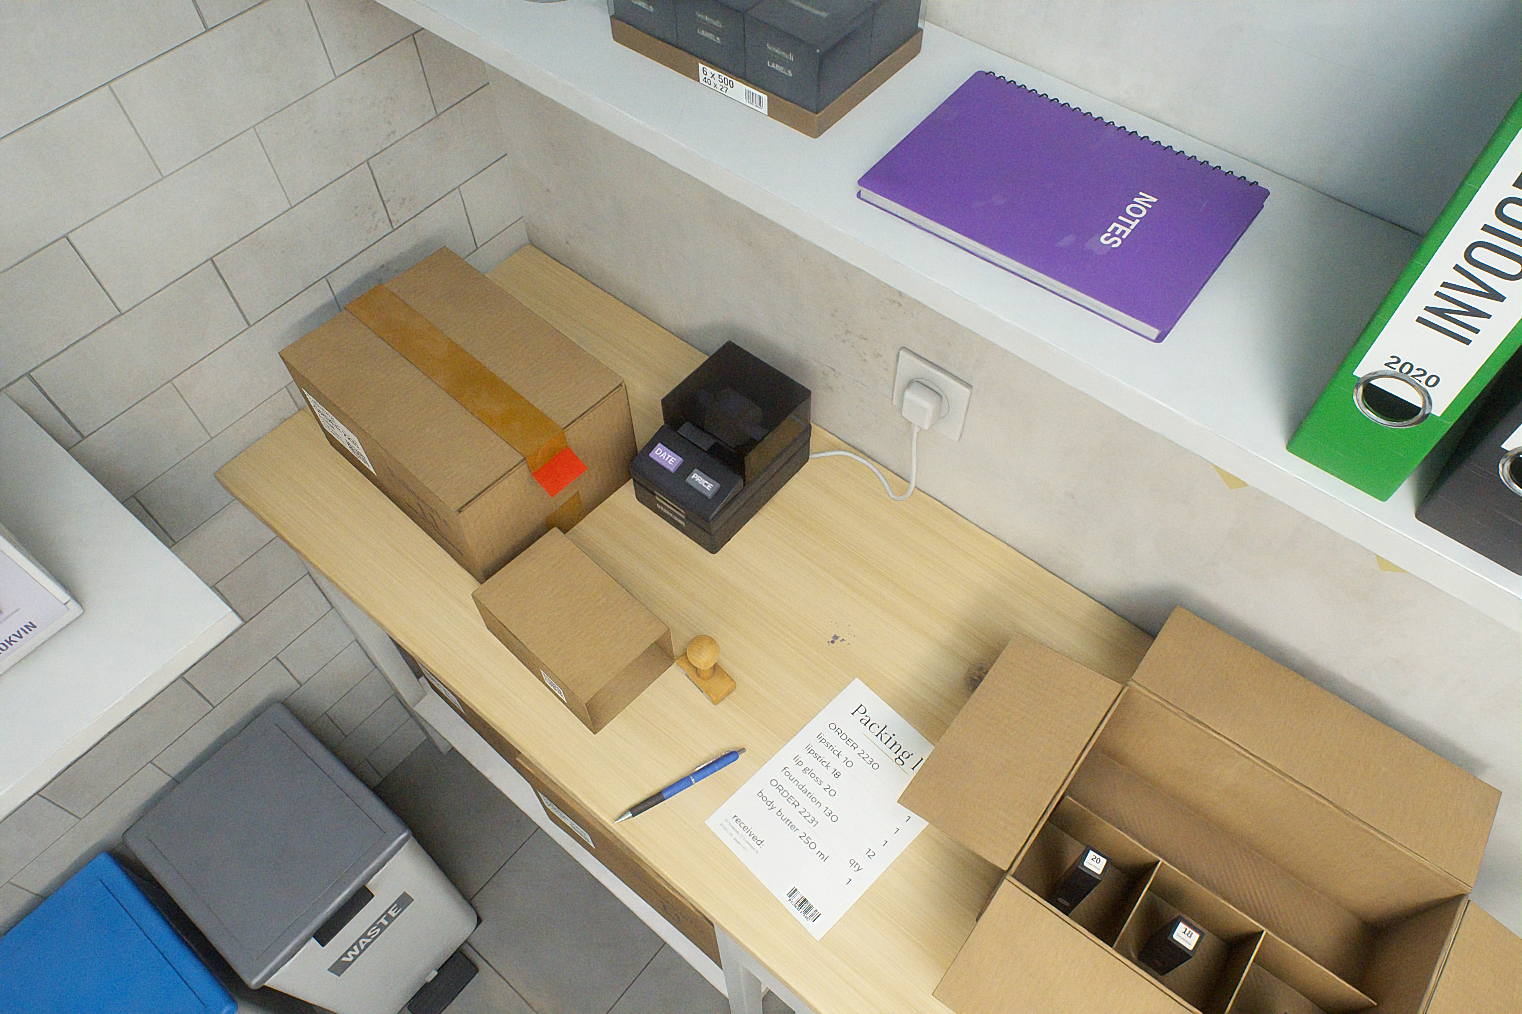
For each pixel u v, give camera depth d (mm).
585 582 1049
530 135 1257
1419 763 877
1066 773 868
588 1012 1685
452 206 1298
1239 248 642
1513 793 911
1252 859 962
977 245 633
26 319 964
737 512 1129
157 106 955
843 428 1230
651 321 1352
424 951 1618
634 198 1199
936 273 632
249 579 1367
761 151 697
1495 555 514
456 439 1045
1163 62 685
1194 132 703
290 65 1034
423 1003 1654
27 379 995
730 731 1041
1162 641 937
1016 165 669
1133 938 925
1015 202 649
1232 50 651
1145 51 688
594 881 1798
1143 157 672
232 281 1112
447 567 1149
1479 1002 776
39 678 817
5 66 844
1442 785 865
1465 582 520
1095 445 967
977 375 1011
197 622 843
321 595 1496
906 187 658
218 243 1075
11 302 946
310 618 1504
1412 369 478
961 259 639
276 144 1067
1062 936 795
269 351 1198
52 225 938
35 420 1023
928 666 1078
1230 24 642
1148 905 940
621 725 1045
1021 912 805
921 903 948
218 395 1175
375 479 1180
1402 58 593
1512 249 417
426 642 1098
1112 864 958
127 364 1068
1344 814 843
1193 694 904
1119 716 954
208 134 1006
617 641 1012
